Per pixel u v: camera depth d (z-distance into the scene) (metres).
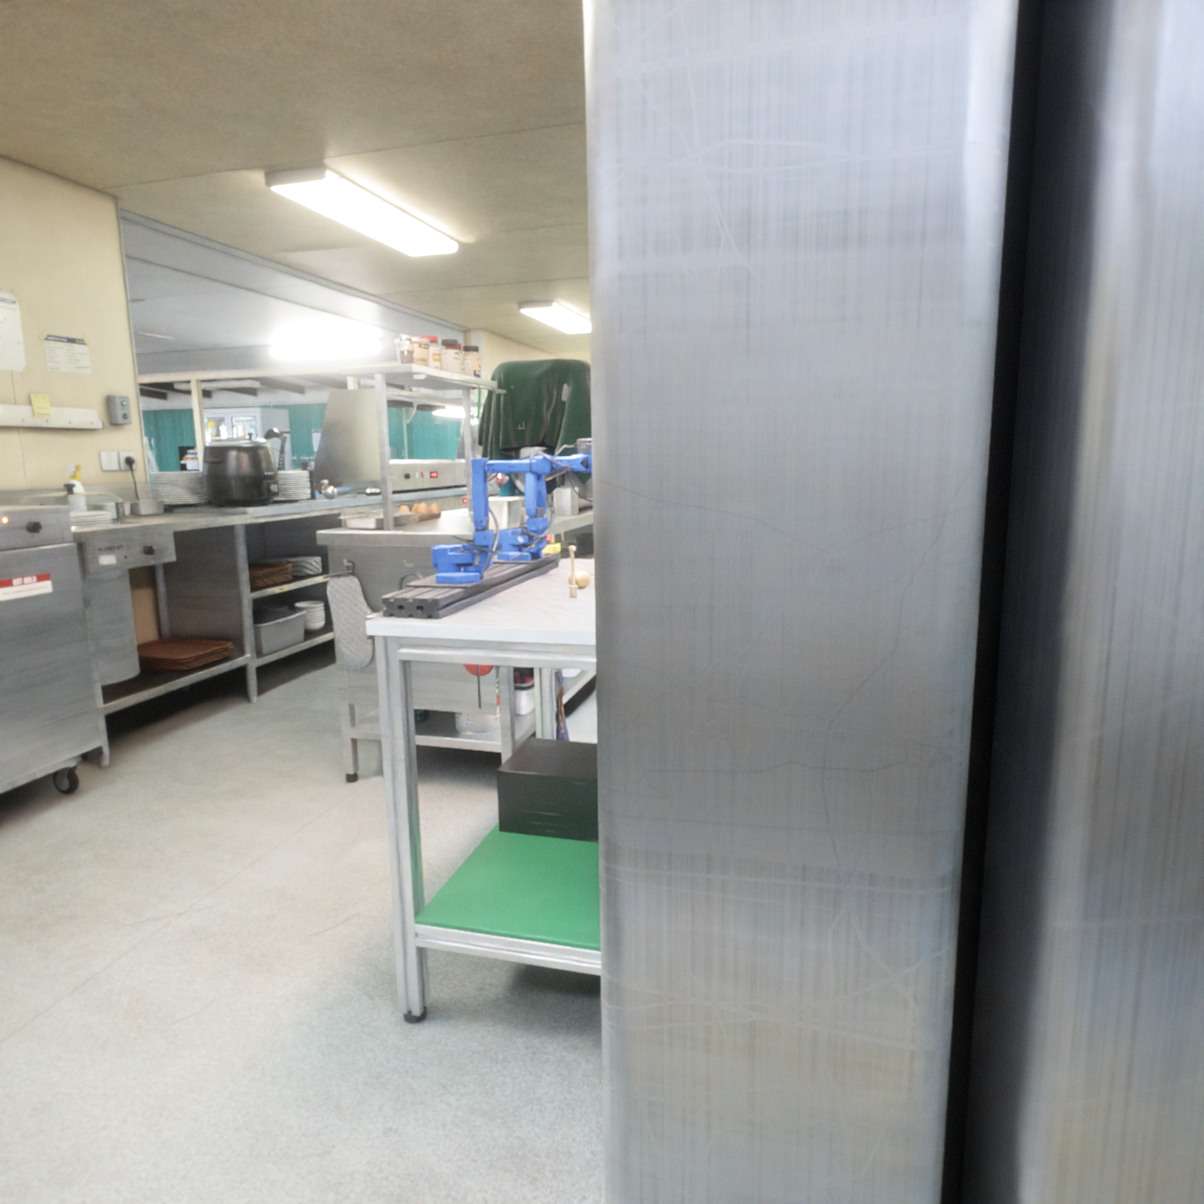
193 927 1.960
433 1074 1.479
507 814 1.915
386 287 5.570
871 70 0.075
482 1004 1.667
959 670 0.083
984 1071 0.108
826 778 0.088
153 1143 1.339
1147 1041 0.083
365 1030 1.596
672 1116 0.100
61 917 2.013
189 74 2.477
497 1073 1.479
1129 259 0.072
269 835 2.438
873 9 0.074
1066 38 0.085
